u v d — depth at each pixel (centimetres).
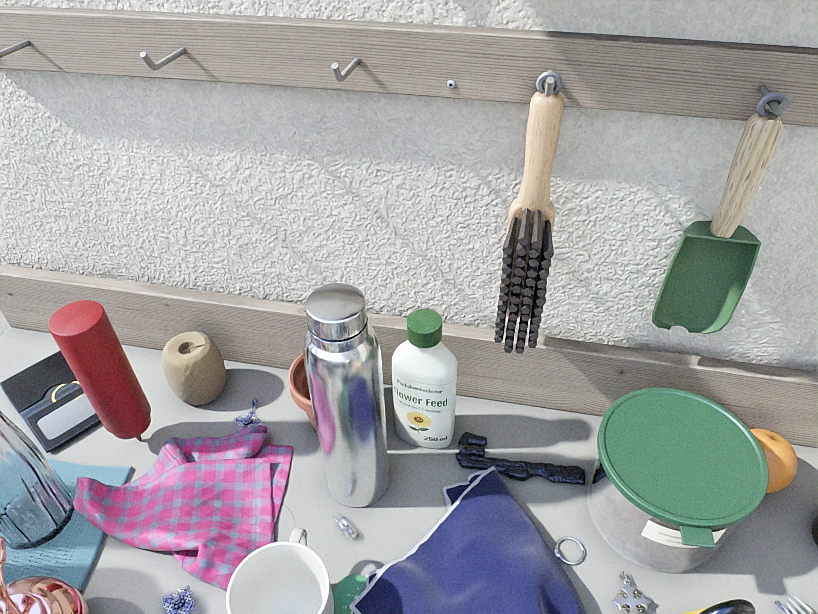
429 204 67.2
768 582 62.5
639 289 69.0
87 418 78.4
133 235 79.6
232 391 82.4
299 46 56.5
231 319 80.5
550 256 55.4
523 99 55.6
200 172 70.7
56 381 83.1
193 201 73.8
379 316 76.6
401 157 64.1
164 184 73.0
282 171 68.3
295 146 65.8
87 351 62.7
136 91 65.3
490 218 66.8
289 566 60.3
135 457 75.0
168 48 59.3
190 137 67.8
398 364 67.4
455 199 66.1
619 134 57.7
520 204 58.9
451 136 61.4
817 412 70.3
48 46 61.8
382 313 79.7
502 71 54.3
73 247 83.5
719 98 52.0
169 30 58.0
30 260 87.2
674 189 60.2
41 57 62.8
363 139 63.6
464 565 61.9
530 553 61.3
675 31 50.9
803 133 54.1
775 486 66.4
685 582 62.7
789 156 55.7
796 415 71.2
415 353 65.6
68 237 82.4
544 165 55.6
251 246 76.7
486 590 58.9
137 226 78.4
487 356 75.2
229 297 79.7
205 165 69.9
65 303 85.5
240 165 68.9
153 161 71.0
